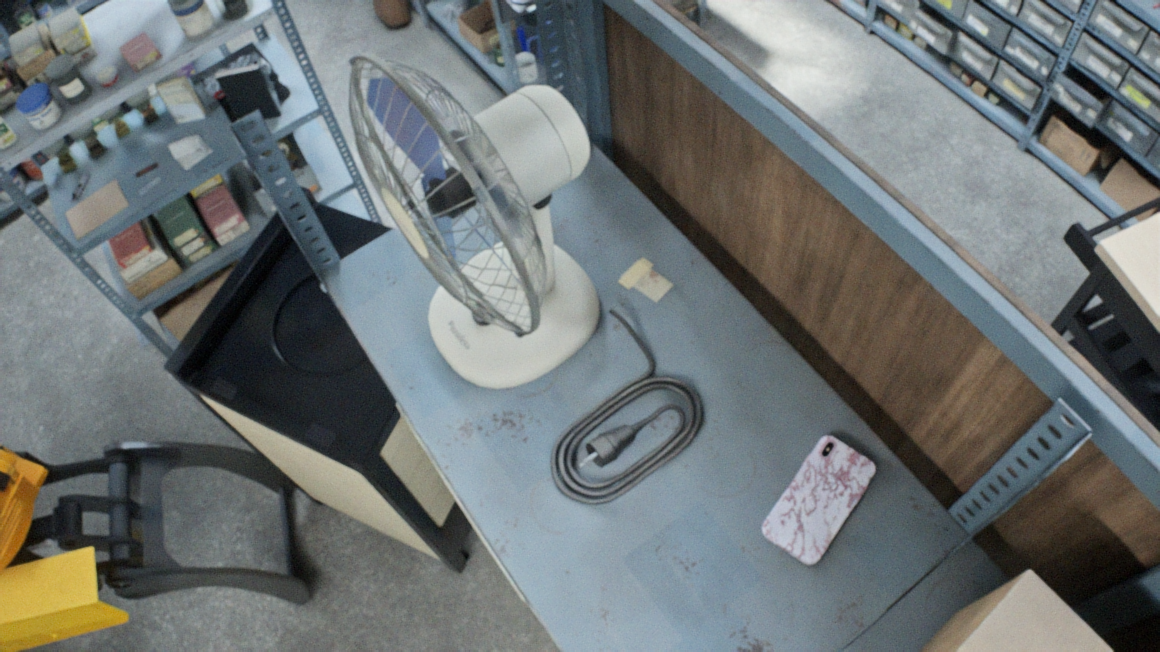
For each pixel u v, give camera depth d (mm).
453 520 2369
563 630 854
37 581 1826
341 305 1092
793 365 995
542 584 882
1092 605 757
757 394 979
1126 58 2757
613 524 911
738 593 859
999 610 638
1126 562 702
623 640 844
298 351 1929
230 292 1968
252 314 1990
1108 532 707
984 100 3367
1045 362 651
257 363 1914
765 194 946
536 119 792
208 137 2504
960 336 767
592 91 1162
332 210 2149
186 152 2460
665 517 910
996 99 3319
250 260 2014
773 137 833
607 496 928
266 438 2030
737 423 962
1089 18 2658
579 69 1101
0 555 1695
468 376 1001
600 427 973
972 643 627
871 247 820
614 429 970
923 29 3338
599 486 929
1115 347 2152
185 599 2584
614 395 986
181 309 2817
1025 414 737
